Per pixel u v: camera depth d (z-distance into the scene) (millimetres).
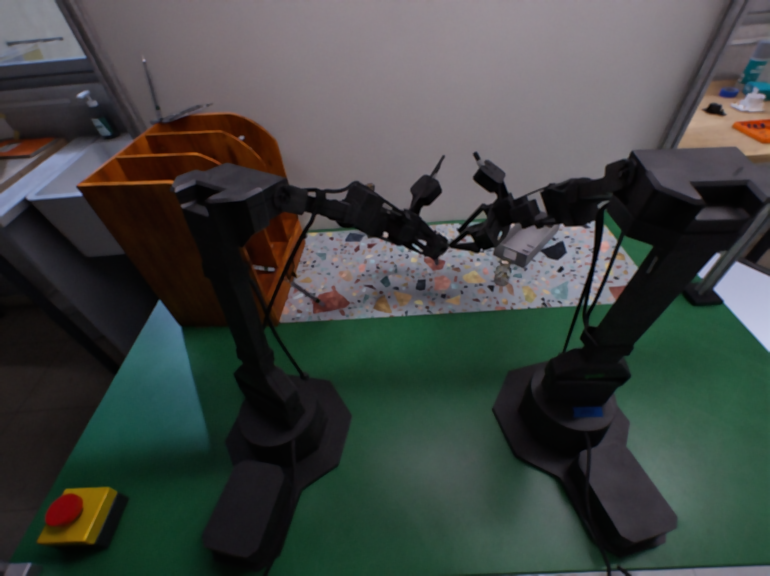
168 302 763
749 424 592
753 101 1186
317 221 1036
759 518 503
